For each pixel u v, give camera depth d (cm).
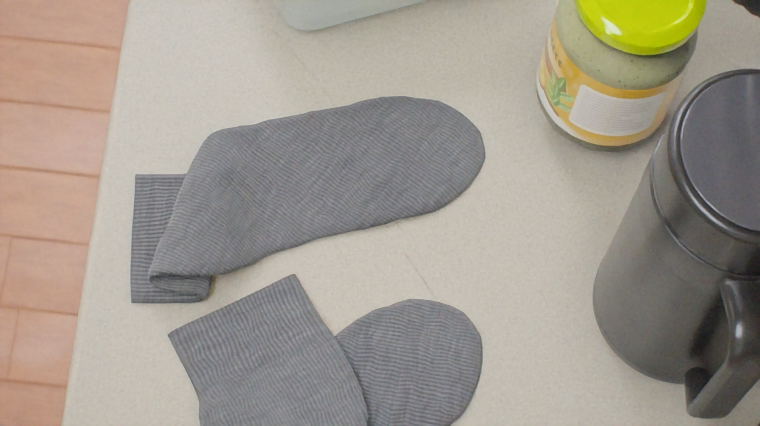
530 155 87.7
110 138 86.3
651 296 76.8
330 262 84.4
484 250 85.4
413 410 81.2
